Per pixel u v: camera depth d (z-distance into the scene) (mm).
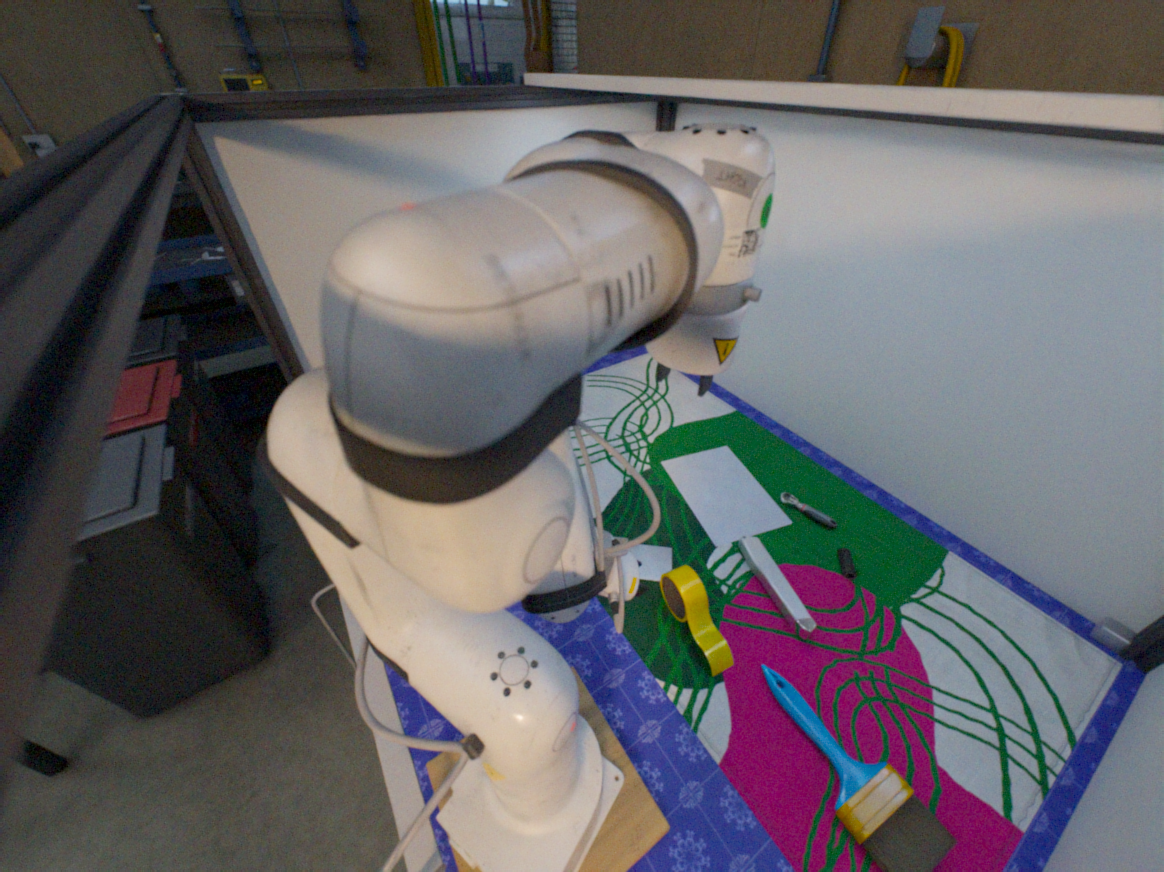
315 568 1723
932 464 756
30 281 87
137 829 1133
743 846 460
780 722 546
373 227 127
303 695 1377
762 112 795
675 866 448
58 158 186
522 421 153
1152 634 571
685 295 203
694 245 190
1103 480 584
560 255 148
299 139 667
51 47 2622
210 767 1235
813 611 657
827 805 484
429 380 125
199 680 1356
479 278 126
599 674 589
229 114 594
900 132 639
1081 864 402
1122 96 274
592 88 651
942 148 607
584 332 160
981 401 667
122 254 149
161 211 218
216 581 1255
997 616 651
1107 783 468
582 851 434
